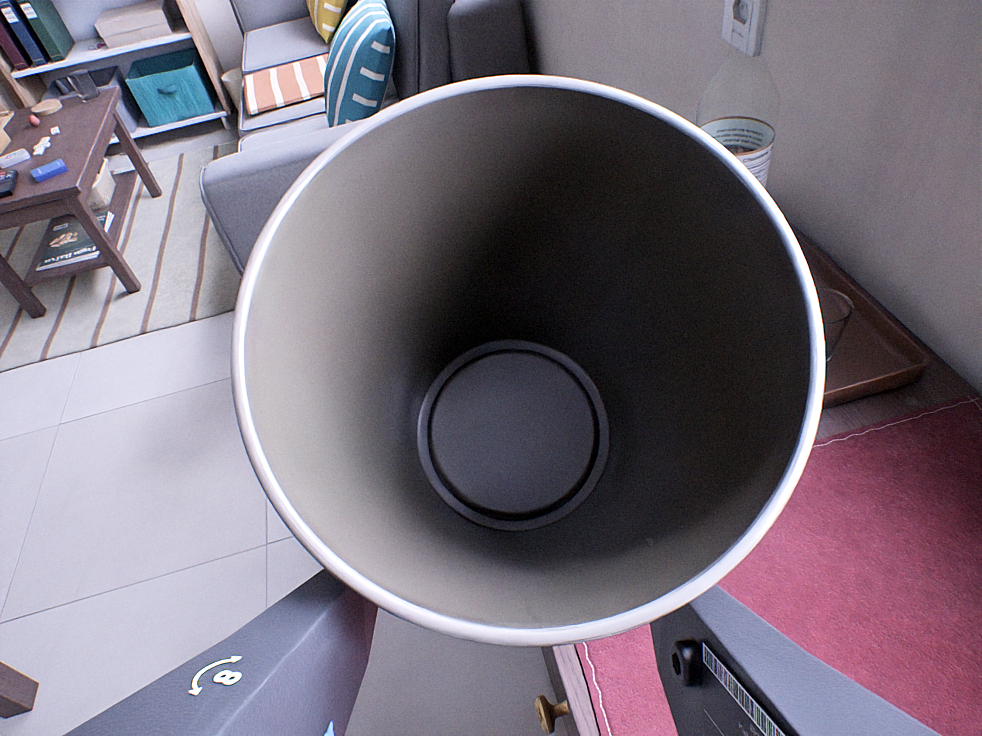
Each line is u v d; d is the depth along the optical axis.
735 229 0.112
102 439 1.831
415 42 1.620
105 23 2.783
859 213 0.673
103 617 1.446
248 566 1.480
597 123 0.116
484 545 0.161
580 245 0.152
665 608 0.089
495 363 0.205
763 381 0.111
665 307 0.145
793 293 0.102
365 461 0.145
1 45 2.742
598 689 0.445
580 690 0.449
